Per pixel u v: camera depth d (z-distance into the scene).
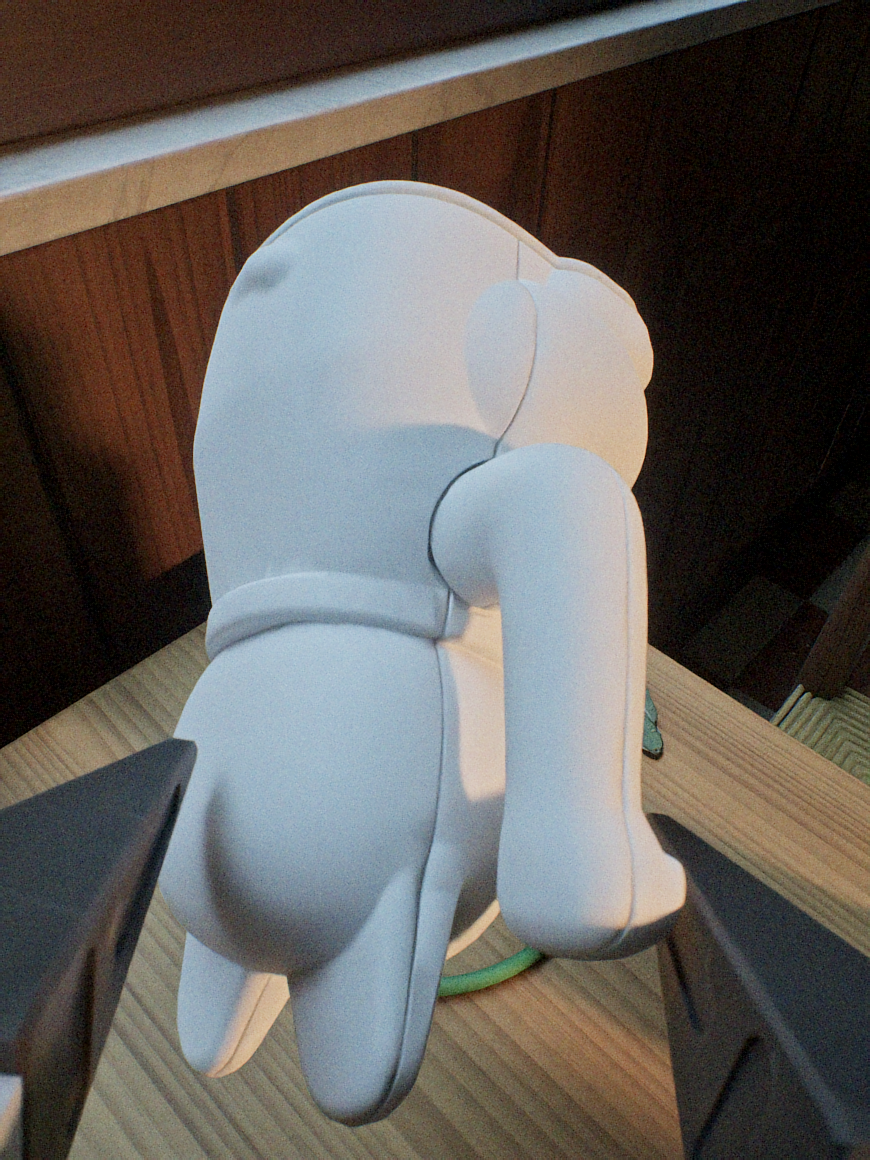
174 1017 0.278
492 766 0.135
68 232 0.321
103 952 0.090
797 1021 0.088
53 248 0.320
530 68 0.458
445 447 0.142
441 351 0.145
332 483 0.142
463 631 0.142
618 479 0.129
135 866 0.098
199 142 0.343
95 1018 0.092
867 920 0.310
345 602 0.138
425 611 0.139
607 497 0.124
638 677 0.116
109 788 0.109
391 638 0.137
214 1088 0.264
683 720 0.370
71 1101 0.091
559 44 0.470
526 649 0.117
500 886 0.111
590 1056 0.275
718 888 0.114
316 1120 0.259
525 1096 0.266
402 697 0.131
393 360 0.143
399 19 0.430
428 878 0.124
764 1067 0.090
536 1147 0.256
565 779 0.108
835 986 0.096
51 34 0.320
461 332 0.148
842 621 0.692
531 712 0.113
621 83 0.523
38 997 0.072
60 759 0.345
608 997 0.288
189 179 0.346
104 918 0.087
